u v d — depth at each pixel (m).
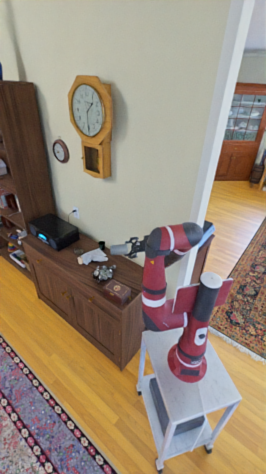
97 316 1.756
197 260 2.121
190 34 1.009
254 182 5.650
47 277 2.066
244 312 2.428
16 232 2.696
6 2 1.600
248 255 3.250
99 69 1.362
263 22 2.602
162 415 1.386
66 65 1.502
